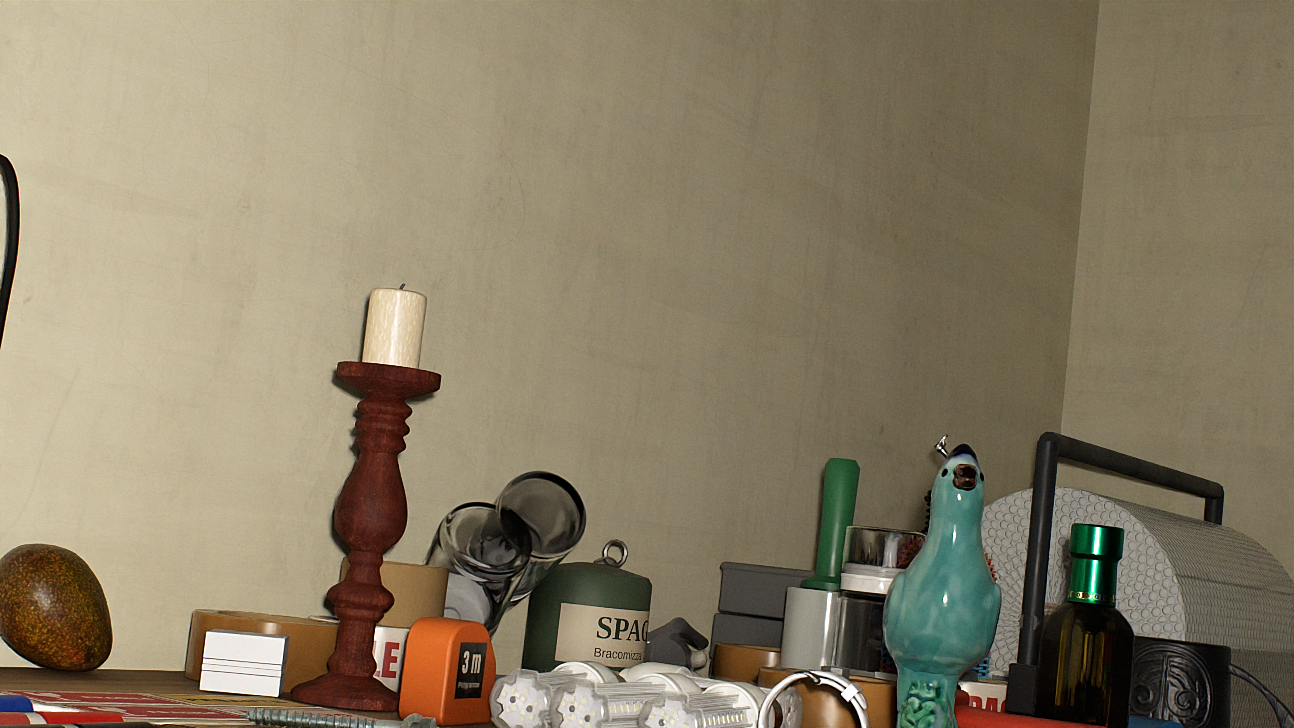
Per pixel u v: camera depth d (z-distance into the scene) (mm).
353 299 1627
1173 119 2889
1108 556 1414
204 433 1494
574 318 1886
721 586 2012
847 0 2317
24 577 1294
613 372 1944
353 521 1319
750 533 2175
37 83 1354
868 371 2395
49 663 1311
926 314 2523
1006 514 2245
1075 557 1427
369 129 1636
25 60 1345
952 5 2555
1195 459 2795
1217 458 2778
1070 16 2887
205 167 1486
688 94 2039
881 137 2402
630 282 1963
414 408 1696
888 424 2445
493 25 1767
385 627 1473
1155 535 2157
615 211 1937
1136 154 2912
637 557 1991
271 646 1310
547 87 1837
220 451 1509
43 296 1365
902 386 2473
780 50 2192
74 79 1380
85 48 1387
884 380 2432
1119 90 2942
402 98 1669
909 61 2457
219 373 1505
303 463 1585
